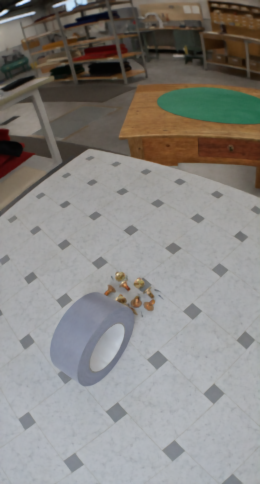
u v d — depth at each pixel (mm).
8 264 636
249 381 406
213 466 345
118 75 3661
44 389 457
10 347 513
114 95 3294
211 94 1096
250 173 1844
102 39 3045
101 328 370
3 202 1572
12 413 439
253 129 839
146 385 436
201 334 467
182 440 377
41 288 578
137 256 582
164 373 441
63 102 3511
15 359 497
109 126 2619
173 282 533
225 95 1080
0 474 378
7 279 610
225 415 385
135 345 477
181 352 456
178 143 897
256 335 446
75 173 805
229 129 848
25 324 536
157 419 402
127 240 611
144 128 915
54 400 444
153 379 439
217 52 4527
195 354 449
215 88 1159
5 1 5775
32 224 701
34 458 391
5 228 716
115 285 551
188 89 1166
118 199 696
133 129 922
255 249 544
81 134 2609
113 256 592
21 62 6873
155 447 378
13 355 503
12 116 3653
